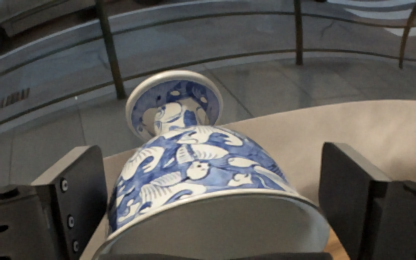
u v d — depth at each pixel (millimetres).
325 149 98
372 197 70
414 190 58
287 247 129
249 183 89
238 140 102
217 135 101
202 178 90
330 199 97
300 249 123
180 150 97
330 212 98
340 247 282
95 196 104
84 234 95
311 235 113
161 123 136
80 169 91
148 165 99
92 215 101
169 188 91
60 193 79
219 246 149
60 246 83
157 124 137
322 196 105
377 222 69
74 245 87
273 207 132
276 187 92
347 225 84
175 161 95
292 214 120
